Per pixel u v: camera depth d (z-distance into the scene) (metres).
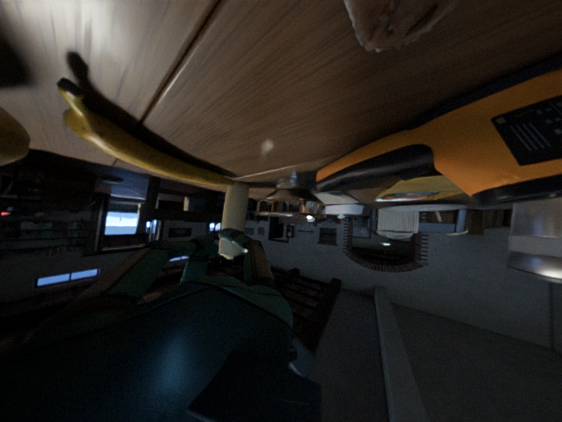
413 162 0.097
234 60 0.065
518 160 0.060
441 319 3.176
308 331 2.339
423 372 2.001
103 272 4.243
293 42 0.057
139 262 0.069
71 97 0.075
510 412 1.601
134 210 8.627
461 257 3.164
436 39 0.054
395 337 2.165
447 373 2.001
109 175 2.157
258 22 0.052
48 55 0.066
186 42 0.059
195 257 0.126
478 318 2.961
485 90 0.069
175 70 0.071
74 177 2.049
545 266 0.145
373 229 0.849
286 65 0.066
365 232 11.805
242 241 0.132
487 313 2.903
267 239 6.442
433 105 0.084
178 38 0.058
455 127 0.077
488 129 0.067
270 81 0.074
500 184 0.065
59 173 1.948
